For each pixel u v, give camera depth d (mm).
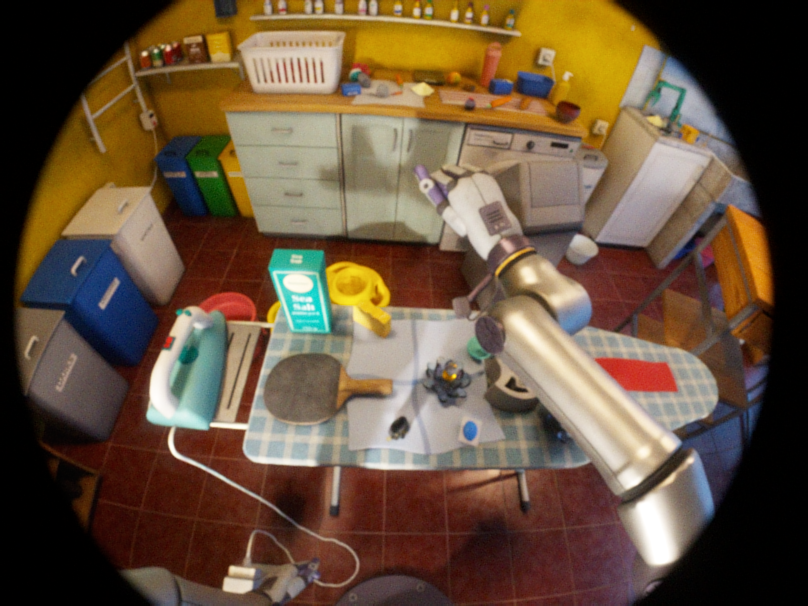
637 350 777
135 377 1546
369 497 1320
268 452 590
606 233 2223
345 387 648
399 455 603
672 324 1345
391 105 1497
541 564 1191
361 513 1282
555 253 1614
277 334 742
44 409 993
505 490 1363
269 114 1504
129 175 1821
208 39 1521
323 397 643
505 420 655
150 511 1204
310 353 701
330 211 1967
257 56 1376
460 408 665
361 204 1925
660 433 242
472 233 426
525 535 1257
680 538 201
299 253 605
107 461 1294
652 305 2065
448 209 439
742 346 1907
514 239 403
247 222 2286
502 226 416
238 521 1225
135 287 1528
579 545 1234
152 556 1101
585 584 1140
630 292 2121
